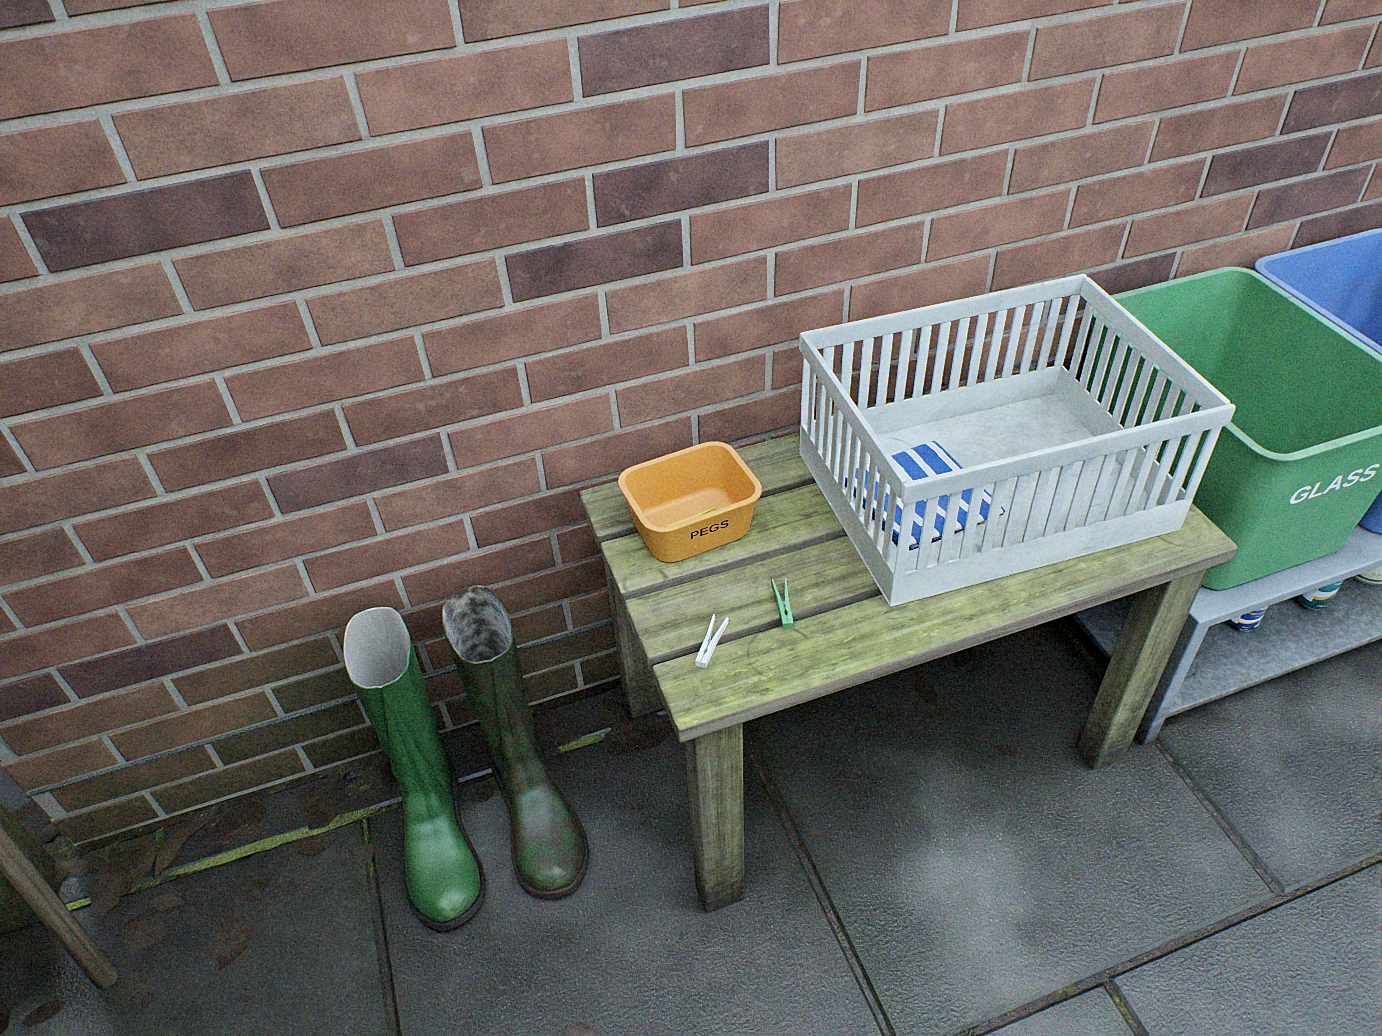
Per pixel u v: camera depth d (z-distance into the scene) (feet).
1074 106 4.309
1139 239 4.936
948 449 4.661
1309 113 4.785
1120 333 4.772
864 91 3.941
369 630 4.652
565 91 3.541
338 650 4.894
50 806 4.907
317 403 3.992
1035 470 3.694
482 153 3.591
